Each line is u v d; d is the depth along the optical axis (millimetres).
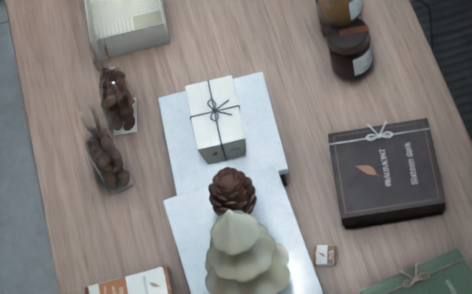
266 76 2221
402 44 2198
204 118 2053
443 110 2106
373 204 1989
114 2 2386
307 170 2096
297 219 2049
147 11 2357
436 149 2067
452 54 3138
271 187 1952
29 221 3125
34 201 3155
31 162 3224
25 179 3198
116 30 2347
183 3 2354
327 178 2080
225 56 2265
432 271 1904
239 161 2062
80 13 2394
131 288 2021
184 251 1921
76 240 2115
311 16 2274
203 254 1911
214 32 2300
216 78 2241
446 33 3177
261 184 1958
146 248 2078
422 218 2002
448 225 1986
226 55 2265
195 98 2079
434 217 1999
